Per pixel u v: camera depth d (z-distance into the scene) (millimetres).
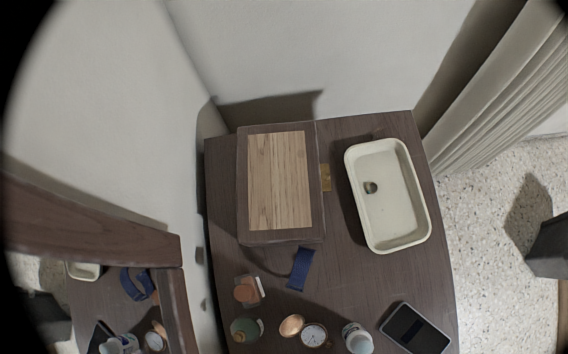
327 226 506
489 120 795
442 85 806
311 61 643
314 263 487
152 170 342
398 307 451
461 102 737
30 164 122
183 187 450
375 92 819
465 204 1380
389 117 569
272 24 504
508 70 514
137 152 304
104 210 220
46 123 141
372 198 512
